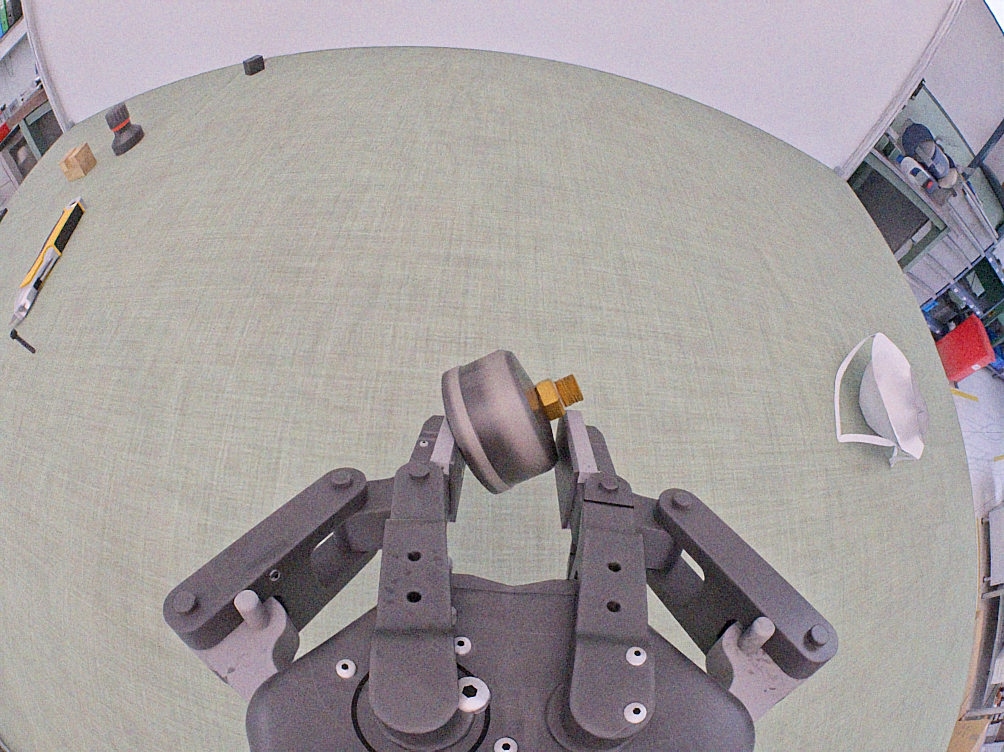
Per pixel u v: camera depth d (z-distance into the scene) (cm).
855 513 25.2
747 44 41.0
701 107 53.6
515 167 35.0
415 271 28.0
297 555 6.9
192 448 20.2
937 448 31.1
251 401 22.2
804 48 37.2
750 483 25.0
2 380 16.8
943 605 21.6
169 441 20.0
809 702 17.7
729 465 25.3
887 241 117.8
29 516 13.9
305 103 37.3
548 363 26.4
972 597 22.1
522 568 20.8
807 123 51.8
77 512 16.0
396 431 23.0
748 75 46.7
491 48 49.4
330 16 40.4
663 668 5.1
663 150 42.0
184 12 29.2
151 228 26.7
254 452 21.0
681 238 34.5
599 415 25.4
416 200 31.2
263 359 23.5
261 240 27.5
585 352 27.2
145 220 27.0
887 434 25.3
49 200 27.0
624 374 27.0
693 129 47.6
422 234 29.6
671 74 50.7
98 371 20.5
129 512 17.4
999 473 141.8
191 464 19.8
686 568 9.2
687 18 39.8
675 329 29.5
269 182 30.5
